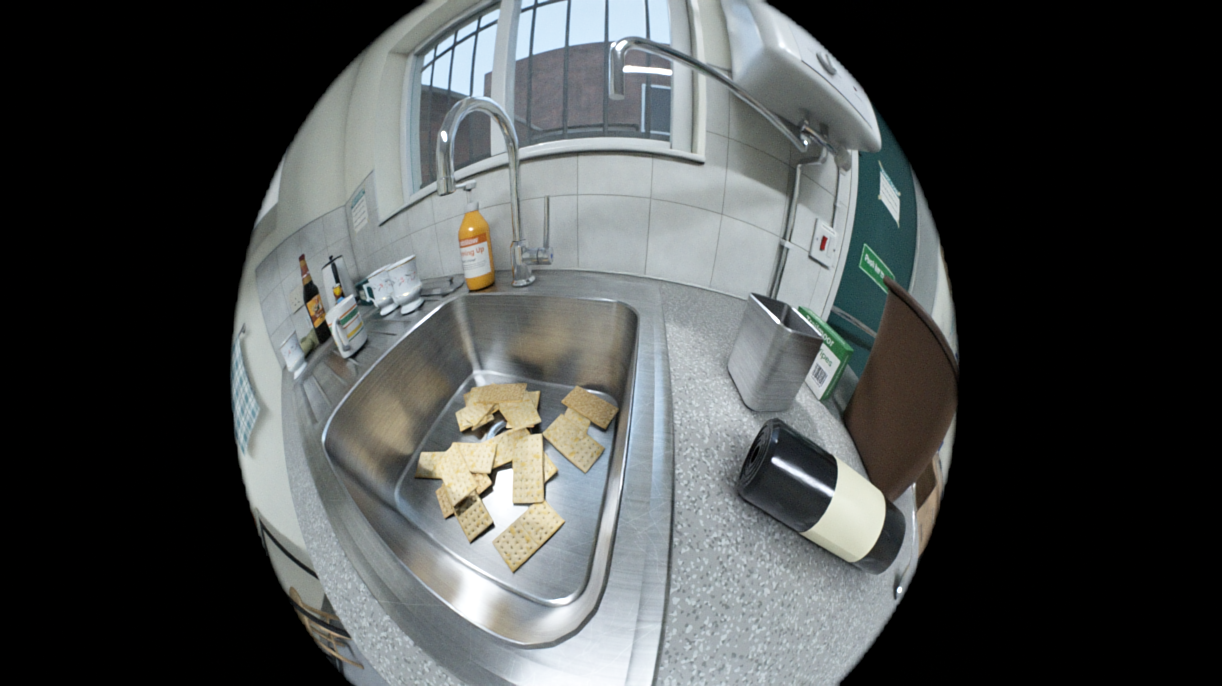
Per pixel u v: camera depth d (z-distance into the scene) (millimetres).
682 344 260
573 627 79
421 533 209
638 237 404
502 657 53
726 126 220
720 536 105
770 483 90
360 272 595
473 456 315
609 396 434
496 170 357
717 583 84
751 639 51
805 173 200
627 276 445
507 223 432
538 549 234
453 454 306
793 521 81
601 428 383
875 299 333
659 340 257
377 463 220
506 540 234
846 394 189
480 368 481
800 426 160
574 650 62
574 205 390
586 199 378
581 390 437
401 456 275
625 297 352
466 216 319
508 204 404
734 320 324
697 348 255
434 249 493
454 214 427
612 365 401
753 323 170
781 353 138
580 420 390
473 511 252
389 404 255
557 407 416
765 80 84
